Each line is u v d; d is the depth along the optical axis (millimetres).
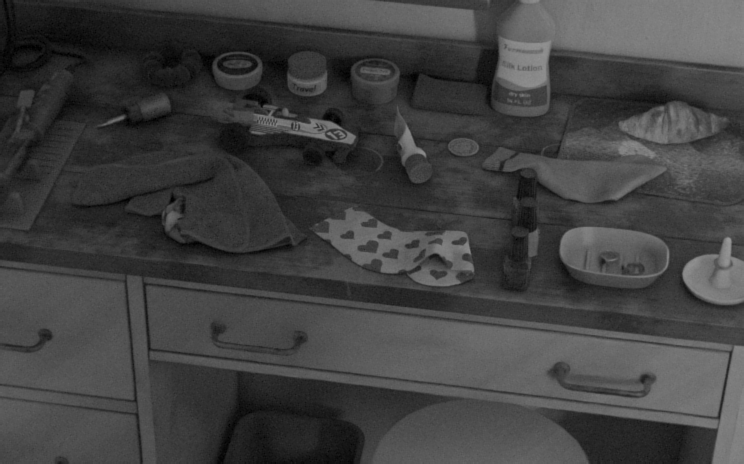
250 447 2742
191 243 2060
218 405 2625
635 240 2053
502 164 2177
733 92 2288
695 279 2012
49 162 2179
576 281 2015
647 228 2098
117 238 2065
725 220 2114
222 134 2197
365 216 2103
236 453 2675
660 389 2056
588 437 2714
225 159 2127
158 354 2152
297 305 2068
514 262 1979
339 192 2146
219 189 2117
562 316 1988
